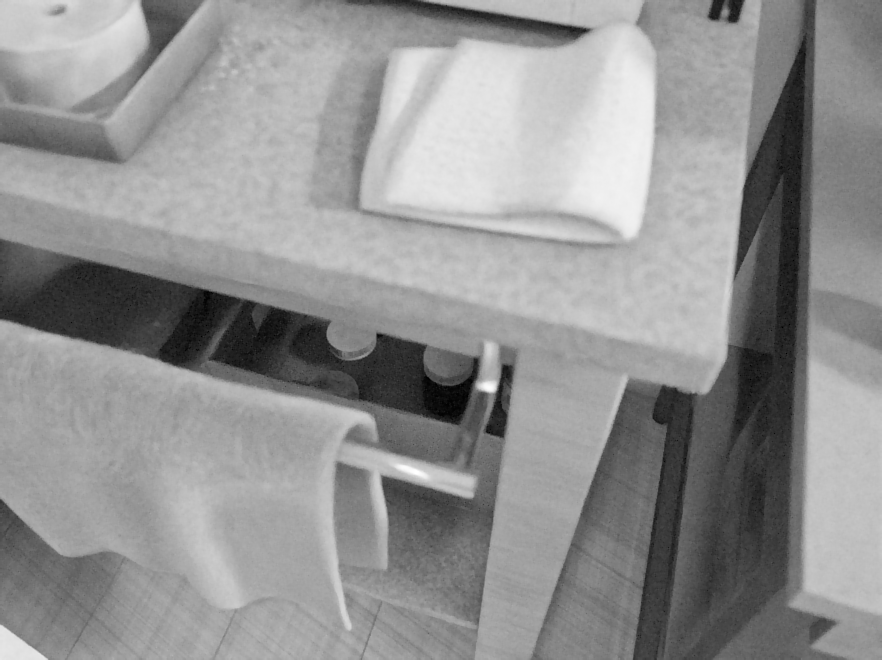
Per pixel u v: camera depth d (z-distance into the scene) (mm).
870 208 533
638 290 341
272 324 936
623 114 358
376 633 1090
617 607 1112
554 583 647
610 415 441
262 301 474
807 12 723
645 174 357
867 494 401
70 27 388
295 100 425
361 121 413
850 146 573
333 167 391
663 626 1096
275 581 537
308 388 778
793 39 813
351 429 430
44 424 415
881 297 483
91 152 388
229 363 846
